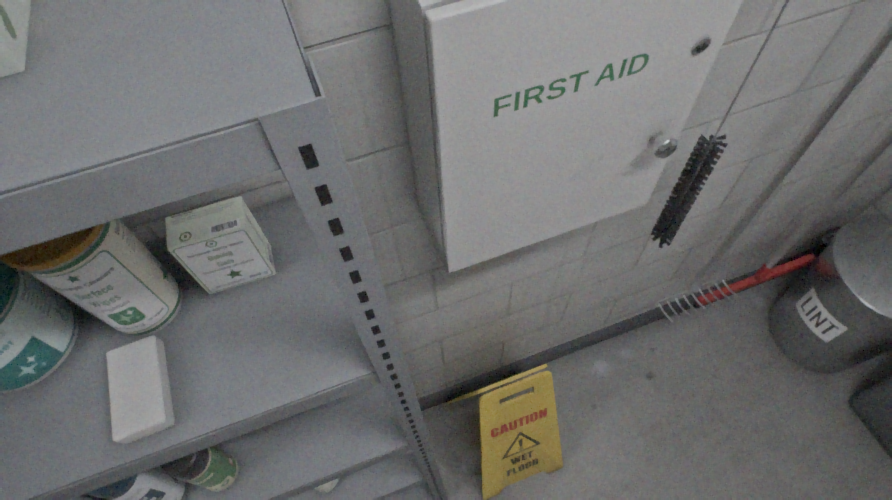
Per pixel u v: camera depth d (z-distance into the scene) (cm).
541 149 67.4
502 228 79.9
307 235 76.1
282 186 78.4
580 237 127.3
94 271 56.3
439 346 152.2
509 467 171.1
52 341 65.4
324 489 132.0
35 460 61.8
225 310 70.6
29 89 31.2
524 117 61.3
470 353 166.2
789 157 114.3
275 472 100.0
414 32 53.1
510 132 62.6
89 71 31.8
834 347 180.3
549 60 55.4
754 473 182.0
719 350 204.7
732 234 139.4
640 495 180.2
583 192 79.8
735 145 117.5
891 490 177.2
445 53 50.0
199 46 32.5
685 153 112.6
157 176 29.7
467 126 59.1
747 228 163.3
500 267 125.2
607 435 190.7
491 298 137.8
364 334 54.8
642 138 73.6
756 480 180.8
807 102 113.4
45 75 31.8
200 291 72.2
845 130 131.3
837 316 170.4
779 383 197.1
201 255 64.6
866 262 163.3
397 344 59.9
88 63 32.2
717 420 191.5
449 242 77.8
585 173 75.7
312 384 64.8
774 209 158.3
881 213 185.9
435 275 117.1
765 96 105.5
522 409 149.6
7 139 29.2
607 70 59.8
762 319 210.2
